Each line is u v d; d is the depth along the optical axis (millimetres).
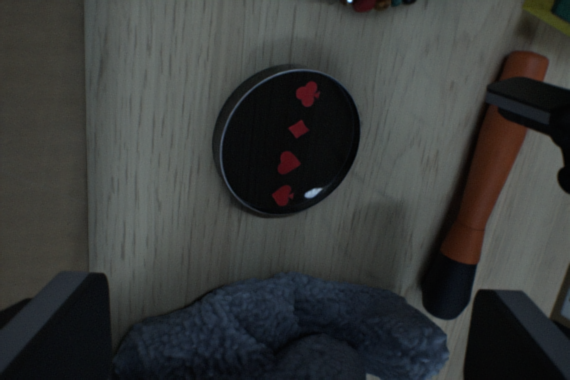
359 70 274
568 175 206
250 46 244
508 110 232
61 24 148
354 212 313
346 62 269
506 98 226
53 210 169
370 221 321
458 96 309
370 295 324
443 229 351
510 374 78
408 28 275
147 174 249
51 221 170
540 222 392
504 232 379
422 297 354
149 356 246
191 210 267
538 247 404
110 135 235
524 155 354
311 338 272
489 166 314
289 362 247
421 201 332
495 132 308
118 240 257
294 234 301
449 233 339
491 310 86
